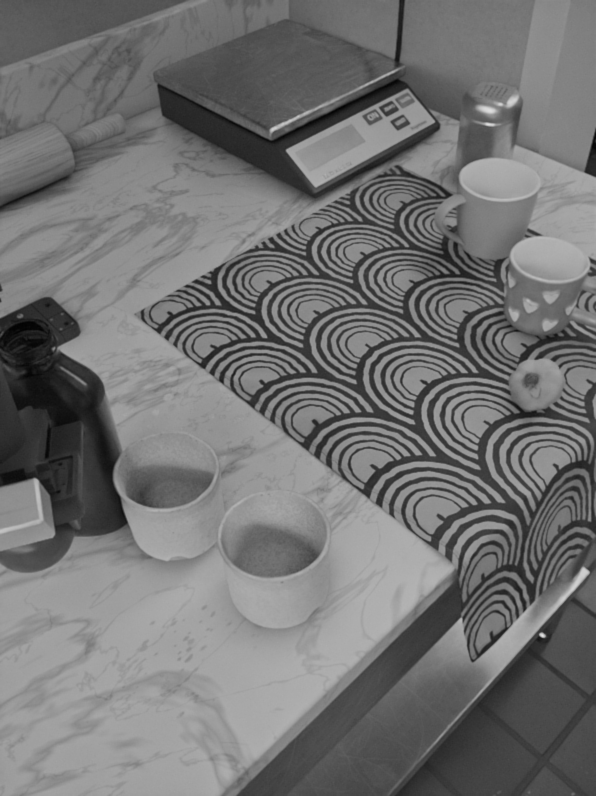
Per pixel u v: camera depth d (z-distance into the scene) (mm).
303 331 809
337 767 1170
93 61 1054
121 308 845
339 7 1324
